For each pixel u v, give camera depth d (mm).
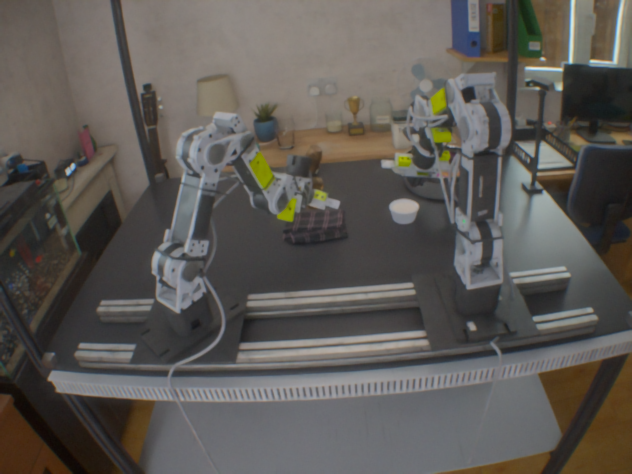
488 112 688
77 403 955
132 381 848
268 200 988
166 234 856
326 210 1379
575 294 937
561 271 957
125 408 1644
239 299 980
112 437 1082
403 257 1137
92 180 1953
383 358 841
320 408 1454
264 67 2013
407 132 1041
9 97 1473
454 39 1901
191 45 1935
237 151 862
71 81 1973
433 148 1020
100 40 1878
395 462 1242
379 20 1907
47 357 868
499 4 1752
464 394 1432
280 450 1318
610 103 1882
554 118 2163
